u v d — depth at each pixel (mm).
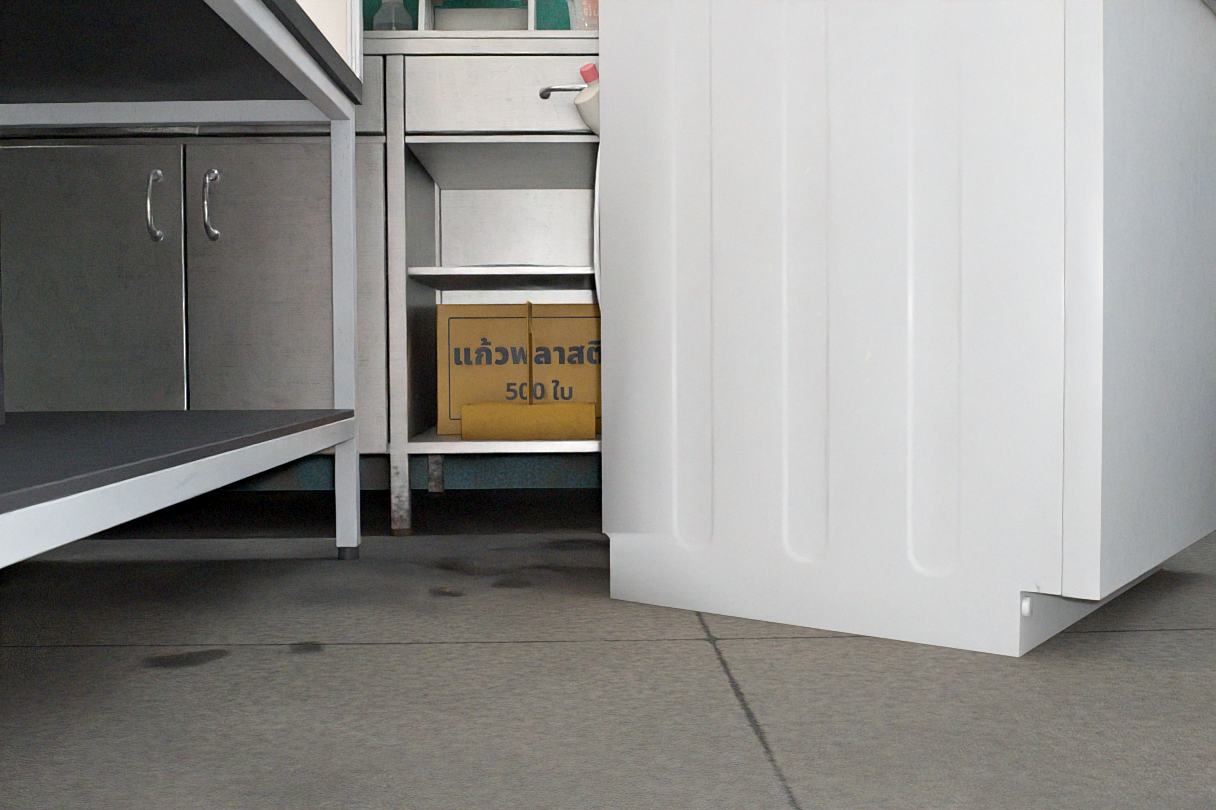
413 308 2217
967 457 1235
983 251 1217
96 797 836
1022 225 1192
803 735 970
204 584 1630
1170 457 1383
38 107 1787
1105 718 1002
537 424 2091
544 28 2623
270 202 2015
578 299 2648
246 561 1813
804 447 1352
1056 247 1173
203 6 1307
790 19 1343
